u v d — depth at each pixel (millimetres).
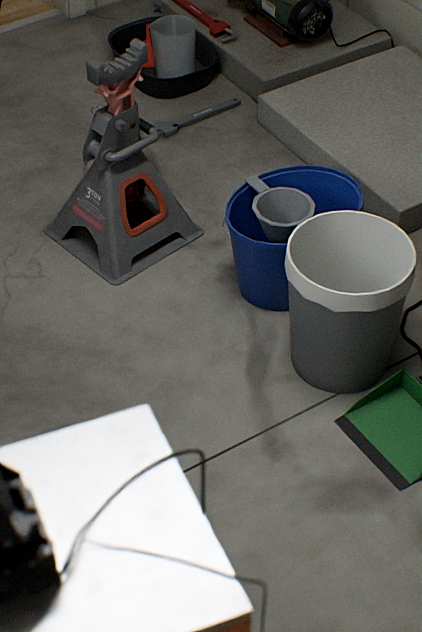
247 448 2548
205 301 2886
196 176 3253
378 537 2374
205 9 3743
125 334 2802
